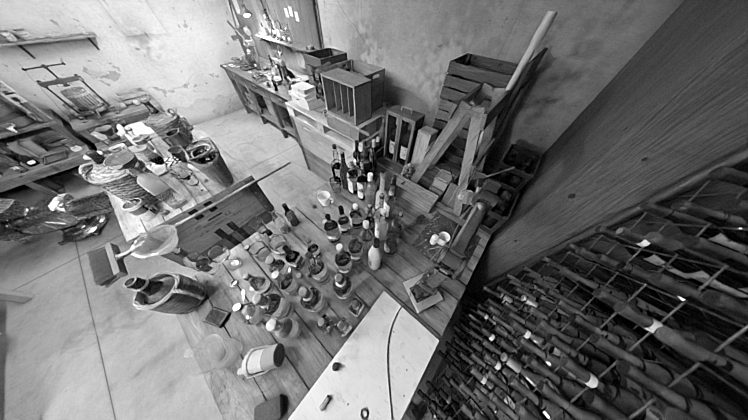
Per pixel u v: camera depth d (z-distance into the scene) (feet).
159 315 5.287
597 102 3.439
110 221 7.155
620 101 2.562
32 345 4.806
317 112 6.377
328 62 5.758
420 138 4.456
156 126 5.040
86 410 4.136
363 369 2.570
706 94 1.561
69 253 6.336
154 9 8.471
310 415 2.292
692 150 1.764
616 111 2.484
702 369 1.244
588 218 2.636
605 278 2.971
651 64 2.398
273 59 7.970
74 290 5.631
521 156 5.248
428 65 5.407
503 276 4.196
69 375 4.477
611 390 1.451
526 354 2.498
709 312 1.234
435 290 2.680
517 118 4.794
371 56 6.399
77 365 4.591
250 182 4.879
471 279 5.426
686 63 1.754
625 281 2.048
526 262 3.614
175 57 9.638
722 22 1.647
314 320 2.931
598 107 3.223
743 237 1.372
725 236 1.458
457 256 2.093
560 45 3.666
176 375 4.525
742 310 1.015
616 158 2.114
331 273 3.392
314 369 2.572
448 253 2.114
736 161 1.544
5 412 4.088
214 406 4.223
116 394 4.301
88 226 6.665
